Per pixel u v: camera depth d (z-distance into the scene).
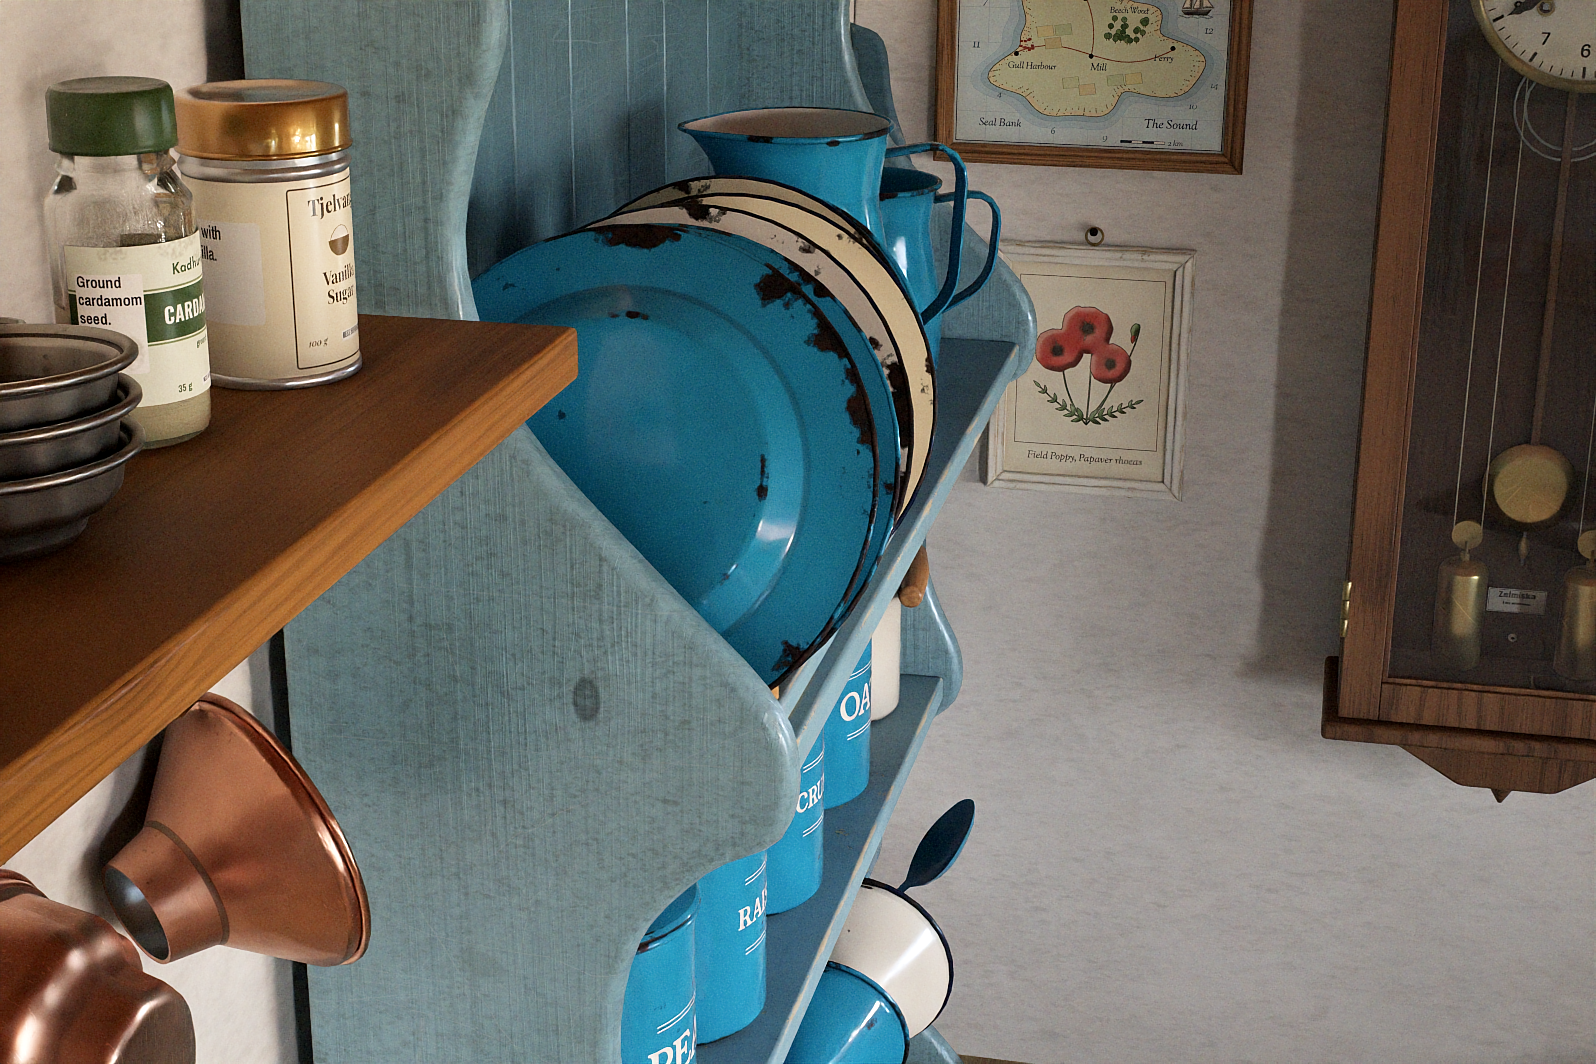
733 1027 1.268
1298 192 2.103
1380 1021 2.336
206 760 0.886
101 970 0.784
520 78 1.202
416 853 1.015
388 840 1.016
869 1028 1.460
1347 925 2.312
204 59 0.932
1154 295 2.150
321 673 0.998
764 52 1.624
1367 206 2.094
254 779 0.876
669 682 0.964
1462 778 2.117
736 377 0.998
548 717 0.981
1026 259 2.160
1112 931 2.369
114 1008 0.770
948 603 2.298
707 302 1.022
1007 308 1.643
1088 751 2.315
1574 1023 2.293
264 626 0.630
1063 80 2.105
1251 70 2.079
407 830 1.013
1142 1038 2.400
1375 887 2.293
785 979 1.329
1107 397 2.188
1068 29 2.091
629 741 0.976
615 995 1.019
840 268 1.093
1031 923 2.387
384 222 0.928
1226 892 2.328
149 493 0.688
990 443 2.215
